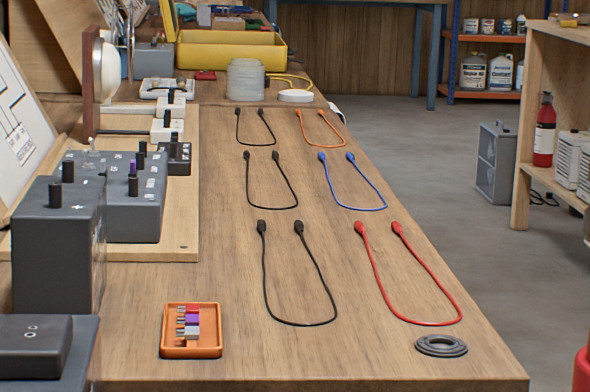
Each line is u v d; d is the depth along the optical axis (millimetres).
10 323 610
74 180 978
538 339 3344
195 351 851
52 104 2025
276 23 8125
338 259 1131
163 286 1024
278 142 1746
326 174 1518
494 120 7376
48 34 2139
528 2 8268
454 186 5364
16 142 1394
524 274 3991
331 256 1140
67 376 583
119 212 1105
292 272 1082
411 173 5621
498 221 4729
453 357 878
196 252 1097
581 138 3992
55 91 2167
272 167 1559
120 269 1070
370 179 1507
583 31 3946
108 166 1266
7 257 1079
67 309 875
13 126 1418
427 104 7689
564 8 7877
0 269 1055
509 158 4976
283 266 1100
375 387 835
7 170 1292
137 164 1252
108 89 1622
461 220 4722
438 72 8304
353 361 862
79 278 869
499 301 3682
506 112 7739
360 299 1009
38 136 1526
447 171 5703
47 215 857
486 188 5269
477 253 4235
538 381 3025
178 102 1894
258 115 1994
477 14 8253
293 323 935
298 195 1399
